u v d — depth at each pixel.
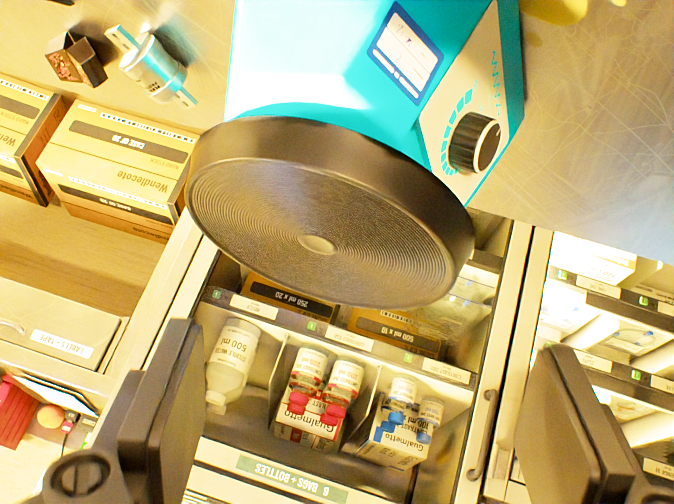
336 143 0.225
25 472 1.747
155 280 1.421
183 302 1.224
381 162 0.226
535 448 0.142
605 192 0.386
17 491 1.726
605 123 0.337
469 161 0.271
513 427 1.182
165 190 1.617
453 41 0.248
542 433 0.138
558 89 0.326
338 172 0.222
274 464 1.116
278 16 0.246
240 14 0.253
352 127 0.241
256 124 0.235
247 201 0.263
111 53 0.416
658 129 0.329
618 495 0.113
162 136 1.689
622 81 0.310
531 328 1.270
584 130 0.346
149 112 0.464
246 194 0.258
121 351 1.348
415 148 0.251
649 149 0.344
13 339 1.314
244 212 0.273
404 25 0.235
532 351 1.256
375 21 0.230
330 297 0.327
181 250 1.269
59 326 1.334
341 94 0.228
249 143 0.233
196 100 0.409
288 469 1.115
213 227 0.296
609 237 0.425
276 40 0.241
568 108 0.336
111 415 0.126
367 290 0.305
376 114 0.234
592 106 0.329
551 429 0.133
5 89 1.714
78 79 0.425
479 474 1.102
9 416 1.627
